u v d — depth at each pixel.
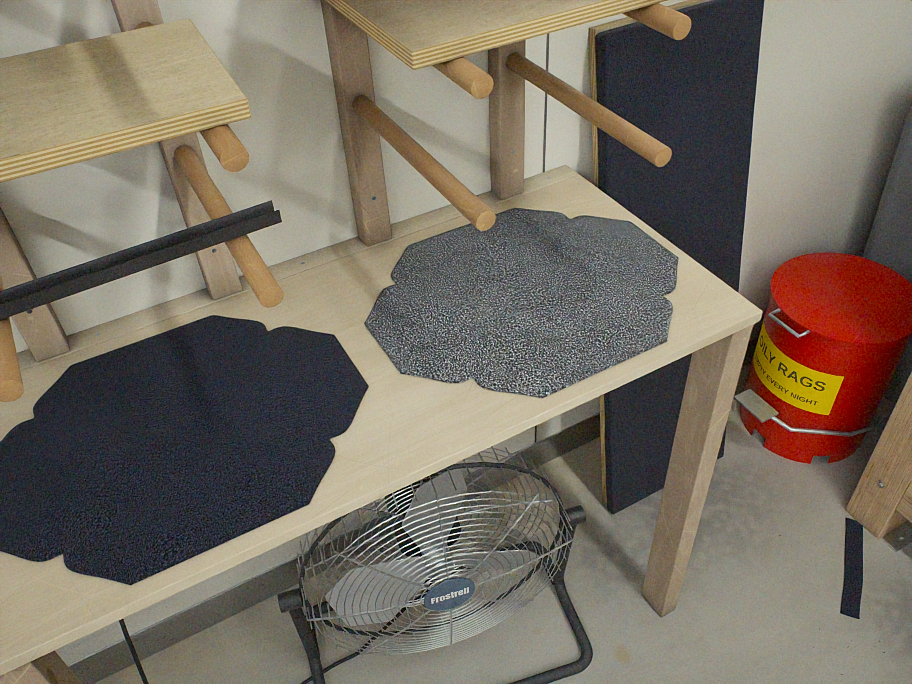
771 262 1.876
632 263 1.145
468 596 1.345
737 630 1.568
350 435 0.932
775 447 1.873
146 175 1.015
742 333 1.083
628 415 1.635
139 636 1.533
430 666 1.543
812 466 1.853
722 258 1.551
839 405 1.721
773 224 1.786
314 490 0.872
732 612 1.596
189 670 1.559
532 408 0.950
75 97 0.696
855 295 1.669
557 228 1.218
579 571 1.680
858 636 1.547
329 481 0.884
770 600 1.611
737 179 1.469
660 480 1.799
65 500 0.878
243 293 1.140
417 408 0.959
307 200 1.154
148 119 0.658
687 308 1.071
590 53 1.239
